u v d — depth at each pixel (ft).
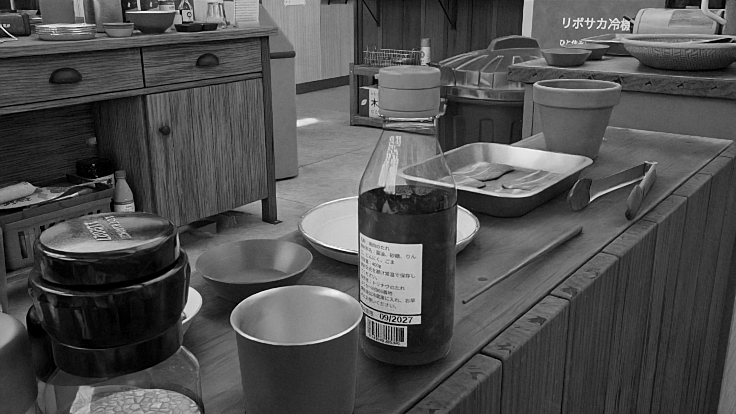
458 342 1.594
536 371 1.702
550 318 1.722
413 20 15.372
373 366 1.496
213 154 8.577
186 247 8.742
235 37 8.406
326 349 1.194
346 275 1.954
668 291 2.677
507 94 6.394
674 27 5.267
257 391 1.230
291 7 19.499
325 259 2.066
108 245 0.772
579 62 4.288
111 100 8.023
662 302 2.630
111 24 7.274
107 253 0.754
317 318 1.389
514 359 1.578
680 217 2.619
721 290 3.620
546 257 2.076
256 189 9.266
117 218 0.858
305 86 20.490
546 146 3.224
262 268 1.967
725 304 4.002
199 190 8.502
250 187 9.172
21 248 7.107
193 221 8.517
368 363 1.508
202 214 8.606
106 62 7.238
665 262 2.557
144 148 7.869
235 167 8.901
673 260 2.652
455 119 6.867
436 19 15.028
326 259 2.066
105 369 0.791
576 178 2.744
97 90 7.212
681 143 3.481
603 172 2.975
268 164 9.362
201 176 8.488
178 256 0.829
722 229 3.340
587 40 4.884
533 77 4.305
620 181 2.731
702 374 3.603
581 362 1.973
